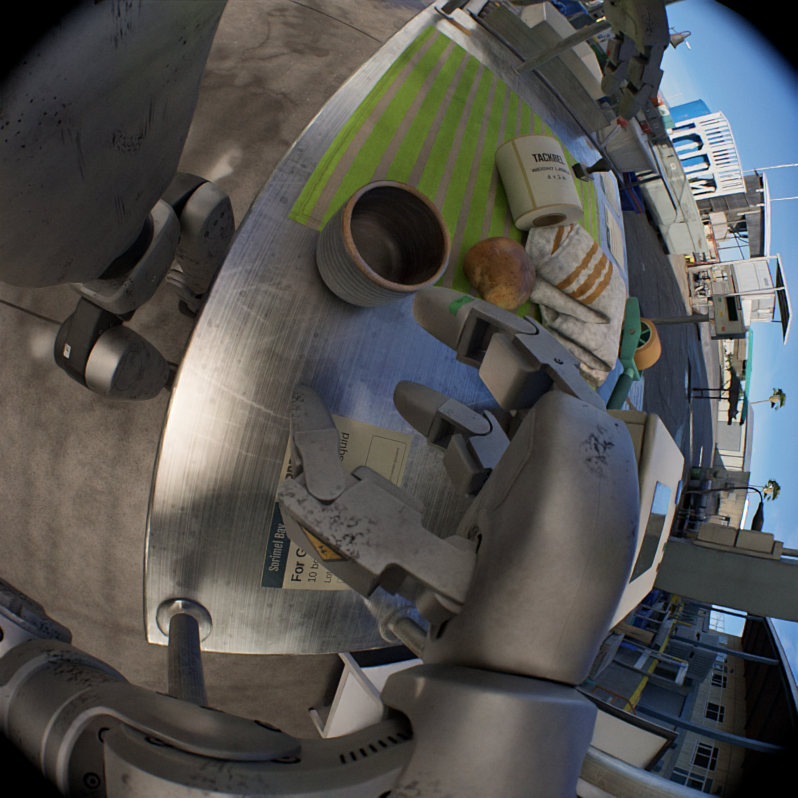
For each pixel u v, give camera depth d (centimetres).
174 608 16.5
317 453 9.2
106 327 25.9
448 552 7.6
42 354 56.7
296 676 105.9
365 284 18.8
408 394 17.3
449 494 30.8
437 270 20.4
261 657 98.1
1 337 45.1
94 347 24.6
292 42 86.7
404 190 18.6
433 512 29.8
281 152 96.6
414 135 26.9
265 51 81.1
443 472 30.3
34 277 8.5
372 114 24.1
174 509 17.6
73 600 57.6
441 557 7.5
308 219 22.0
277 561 21.6
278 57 85.5
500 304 28.4
